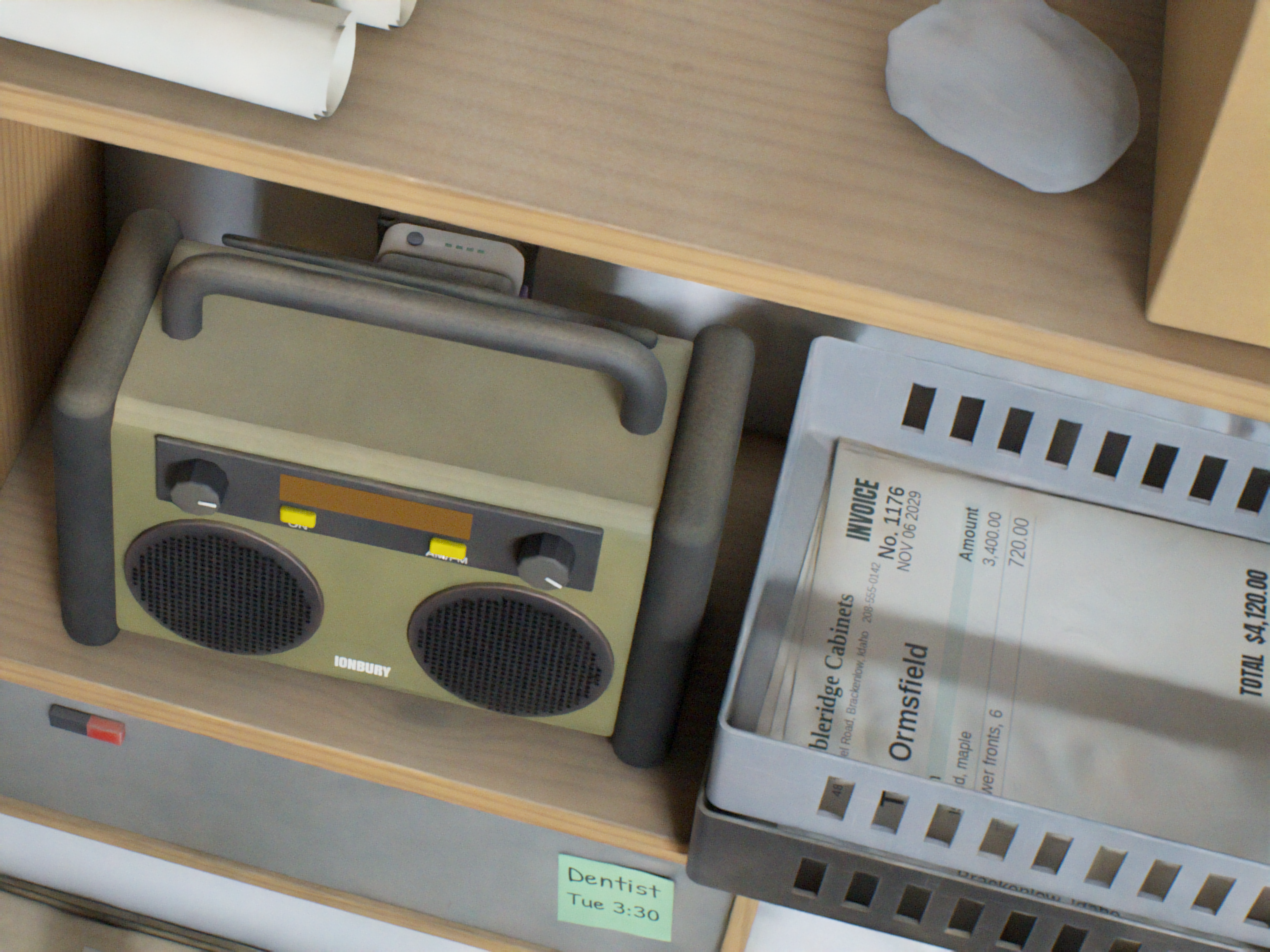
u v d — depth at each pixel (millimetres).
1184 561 1324
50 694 1835
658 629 1236
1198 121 960
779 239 1027
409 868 1856
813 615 1299
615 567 1224
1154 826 1223
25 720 1868
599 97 1075
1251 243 963
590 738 1335
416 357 1262
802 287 1021
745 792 1214
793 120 1070
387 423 1236
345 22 1059
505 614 1261
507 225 1044
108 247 1521
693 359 1263
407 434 1232
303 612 1299
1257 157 935
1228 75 916
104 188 1480
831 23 1108
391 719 1340
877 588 1310
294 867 1899
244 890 1963
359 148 1053
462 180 1043
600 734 1319
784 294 1026
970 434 1423
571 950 1870
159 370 1253
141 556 1296
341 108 1067
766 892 1265
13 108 1079
